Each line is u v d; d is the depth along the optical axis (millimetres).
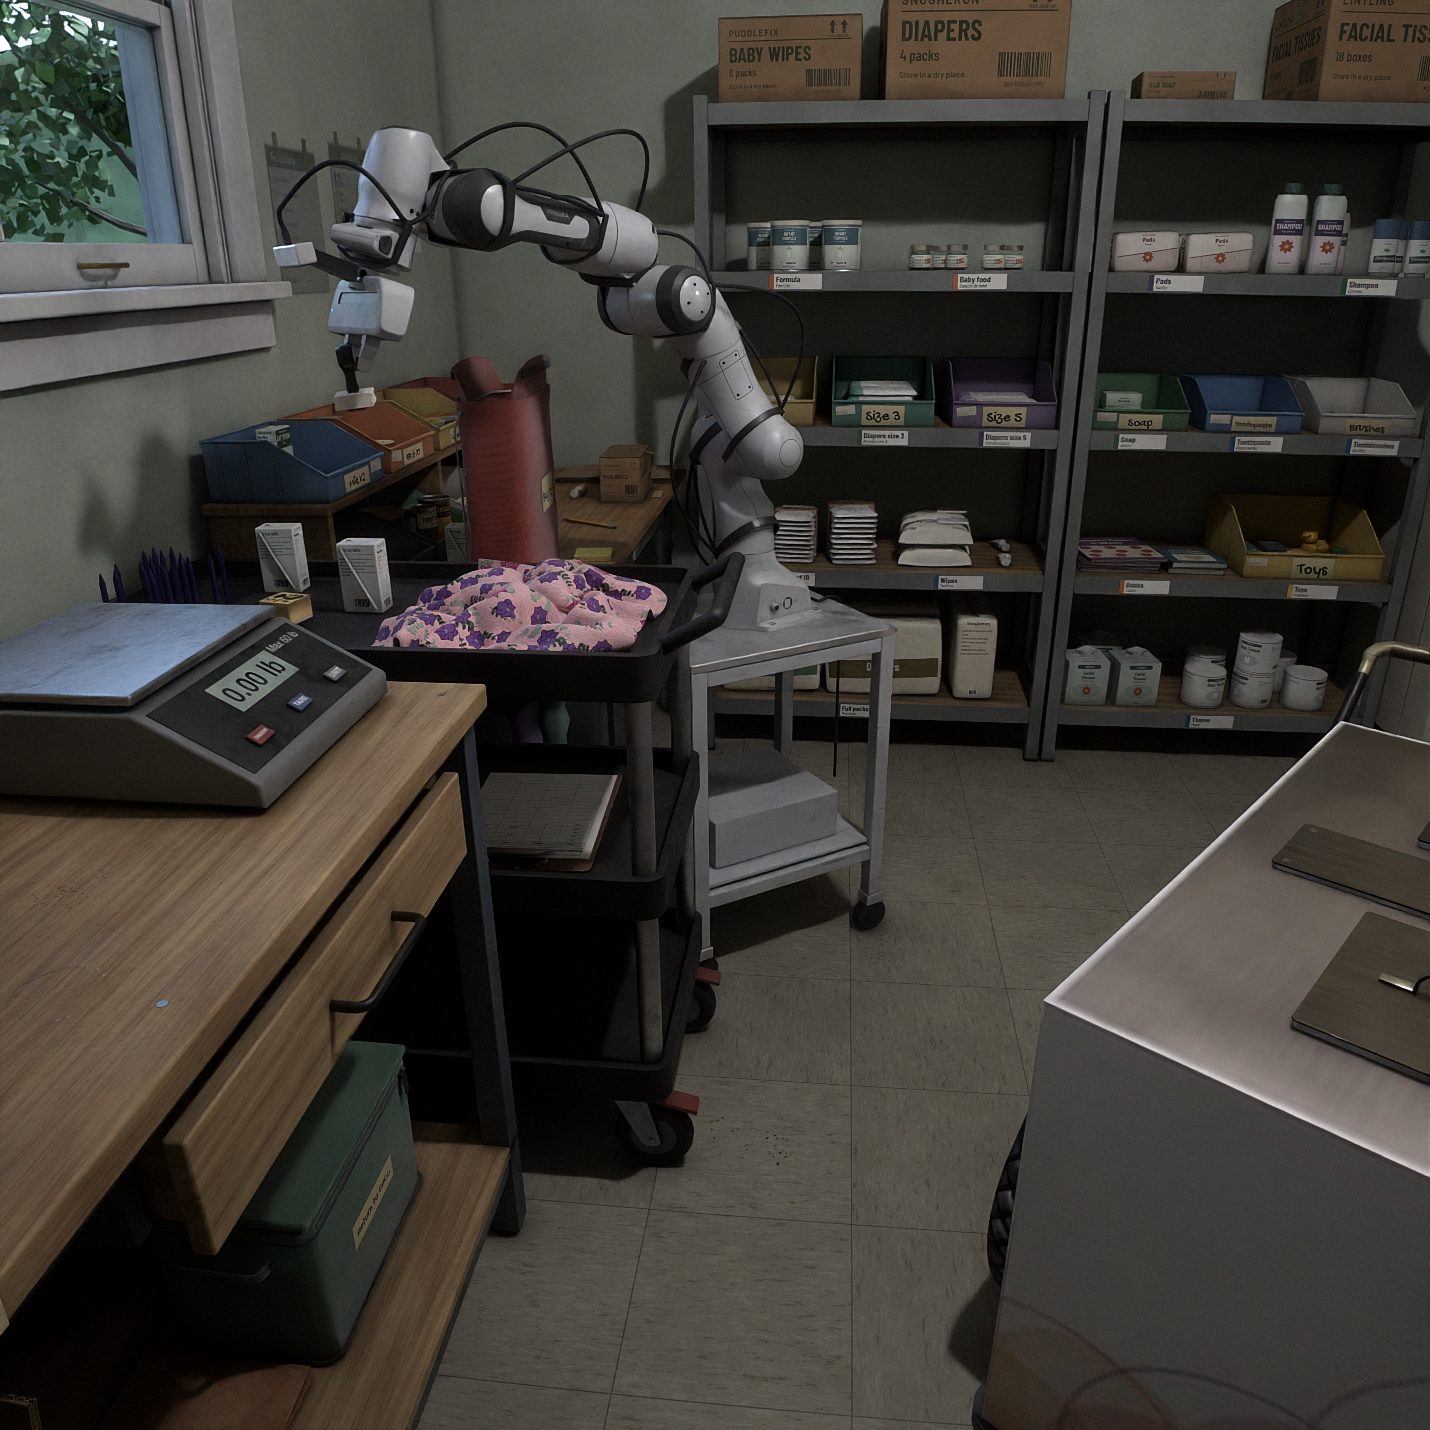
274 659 1151
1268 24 2748
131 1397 1156
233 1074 763
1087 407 2730
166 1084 672
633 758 1420
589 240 1574
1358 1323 766
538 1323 1462
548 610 1506
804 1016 2071
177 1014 723
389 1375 1201
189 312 1866
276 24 2132
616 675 1362
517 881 1495
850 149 2977
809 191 3030
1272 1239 798
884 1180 1693
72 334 1573
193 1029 708
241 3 2000
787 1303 1489
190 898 858
